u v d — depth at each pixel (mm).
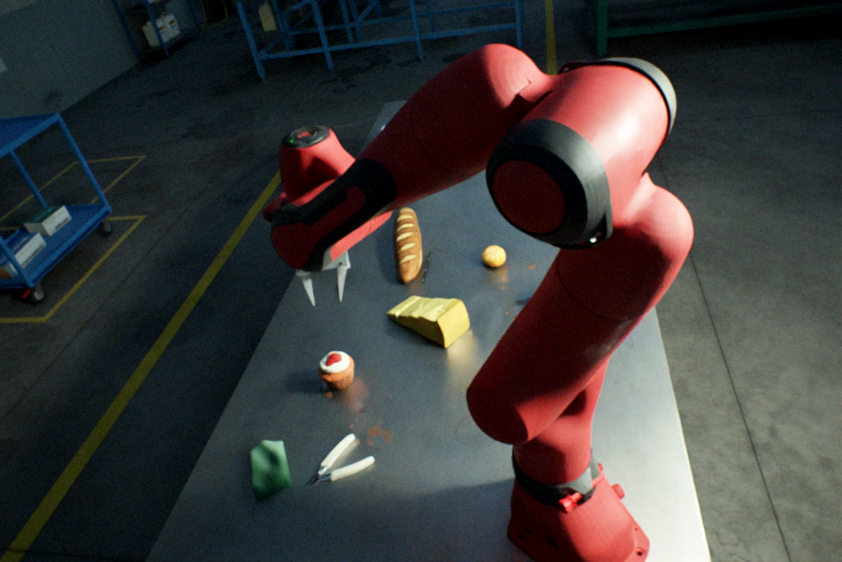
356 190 655
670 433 1032
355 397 1222
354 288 1521
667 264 526
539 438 801
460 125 556
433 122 575
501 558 907
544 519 861
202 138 5070
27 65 6079
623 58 553
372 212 660
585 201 461
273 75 6213
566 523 843
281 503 1049
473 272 1492
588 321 594
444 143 579
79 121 6084
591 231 490
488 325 1328
